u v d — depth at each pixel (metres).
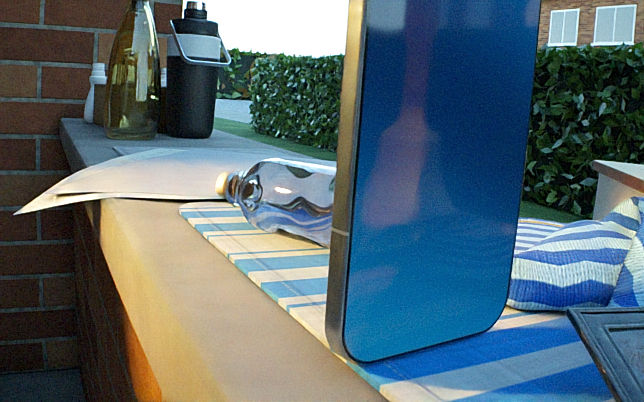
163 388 0.215
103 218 0.384
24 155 1.142
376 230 0.156
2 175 1.127
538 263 0.216
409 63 0.153
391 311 0.164
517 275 0.214
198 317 0.196
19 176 1.144
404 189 0.159
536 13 0.180
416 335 0.172
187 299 0.212
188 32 0.839
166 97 0.875
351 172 0.148
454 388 0.155
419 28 0.153
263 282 0.232
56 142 1.169
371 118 0.148
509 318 0.211
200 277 0.239
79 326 1.147
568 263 0.216
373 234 0.156
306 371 0.164
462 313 0.183
